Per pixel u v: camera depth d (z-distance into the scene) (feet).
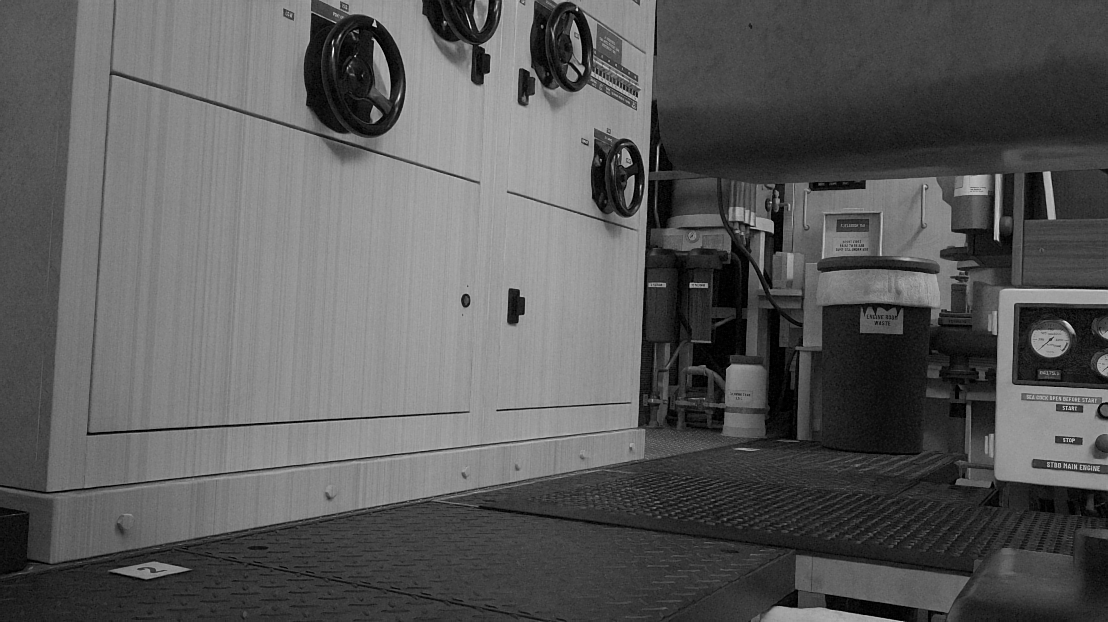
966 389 10.288
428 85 5.596
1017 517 5.586
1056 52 0.888
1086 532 2.002
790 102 1.137
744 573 4.012
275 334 4.615
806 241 11.886
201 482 4.175
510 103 6.350
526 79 6.442
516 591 3.546
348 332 5.054
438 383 5.735
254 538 4.241
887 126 1.053
